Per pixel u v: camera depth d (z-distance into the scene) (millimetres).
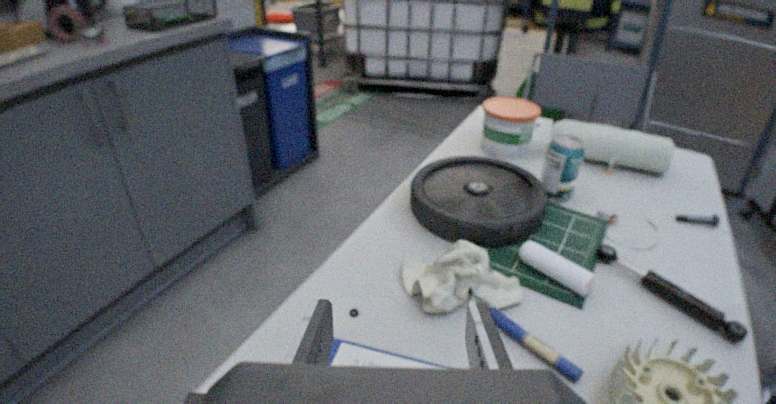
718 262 653
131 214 1309
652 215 764
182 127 1398
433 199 726
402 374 117
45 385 1194
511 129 901
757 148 1745
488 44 3086
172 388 1230
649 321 553
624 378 425
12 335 1038
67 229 1128
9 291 1011
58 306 1151
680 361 451
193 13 1438
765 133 1702
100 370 1261
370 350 508
